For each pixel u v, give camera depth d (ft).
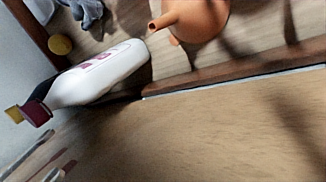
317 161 0.320
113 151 0.737
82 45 1.653
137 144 0.689
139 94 1.321
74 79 0.855
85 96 0.881
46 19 1.571
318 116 0.399
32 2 1.625
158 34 1.123
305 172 0.314
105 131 0.986
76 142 1.067
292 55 0.665
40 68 1.913
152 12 1.055
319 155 0.327
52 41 1.560
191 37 0.910
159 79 1.335
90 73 0.888
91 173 0.672
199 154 0.480
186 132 0.597
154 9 1.036
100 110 1.466
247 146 0.424
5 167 1.390
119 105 1.309
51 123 1.904
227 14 0.834
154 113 0.866
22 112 0.793
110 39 1.395
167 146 0.582
